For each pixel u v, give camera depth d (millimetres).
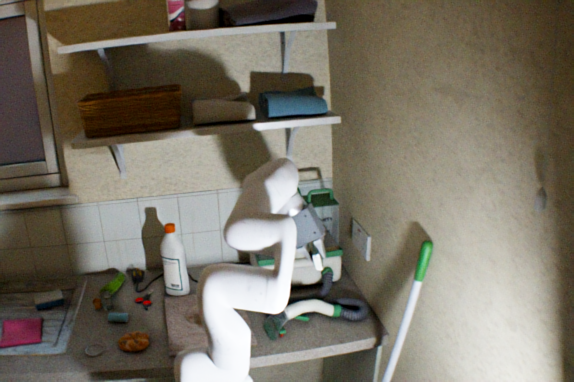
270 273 911
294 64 1738
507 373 748
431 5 933
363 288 1582
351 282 1672
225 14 1593
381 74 1272
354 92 1509
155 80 1739
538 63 625
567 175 590
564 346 610
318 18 1692
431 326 1072
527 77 657
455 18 847
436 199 1029
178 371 960
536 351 671
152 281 1838
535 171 663
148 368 1344
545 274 648
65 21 1668
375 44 1282
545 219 645
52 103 1863
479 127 821
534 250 675
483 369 829
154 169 1831
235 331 909
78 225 1877
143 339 1445
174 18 1499
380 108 1312
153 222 1882
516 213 722
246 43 1712
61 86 1733
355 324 1428
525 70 659
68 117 1766
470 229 884
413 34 1043
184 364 958
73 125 1775
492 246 803
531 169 673
